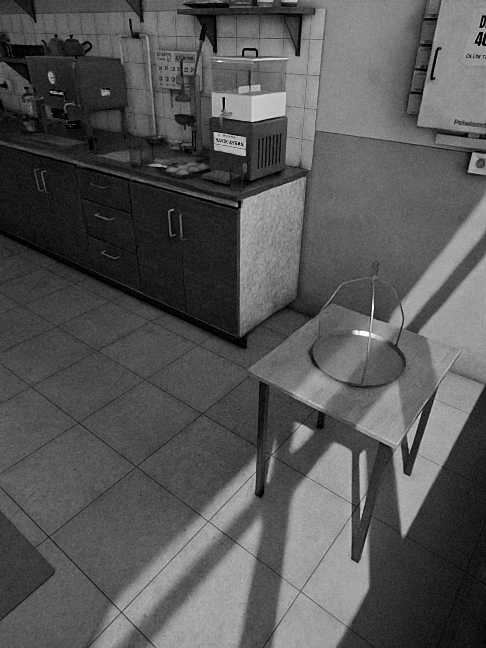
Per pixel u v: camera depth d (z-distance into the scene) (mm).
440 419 2146
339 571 1532
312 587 1486
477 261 2132
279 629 1380
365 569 1539
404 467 1904
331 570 1534
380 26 1978
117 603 1437
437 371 1453
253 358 2530
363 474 1871
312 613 1420
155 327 2782
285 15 2075
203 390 2298
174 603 1439
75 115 2946
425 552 1592
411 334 1631
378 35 1998
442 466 1911
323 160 2404
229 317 2465
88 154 2716
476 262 2137
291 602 1446
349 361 1485
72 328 2761
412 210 2222
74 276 3346
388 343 1566
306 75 2263
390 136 2143
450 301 2293
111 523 1671
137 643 1344
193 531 1648
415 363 1487
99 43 3051
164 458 1928
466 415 2171
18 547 1584
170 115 2925
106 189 2674
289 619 1404
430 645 1349
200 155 2637
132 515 1699
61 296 3092
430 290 2335
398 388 1380
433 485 1830
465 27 1660
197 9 2262
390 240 2357
